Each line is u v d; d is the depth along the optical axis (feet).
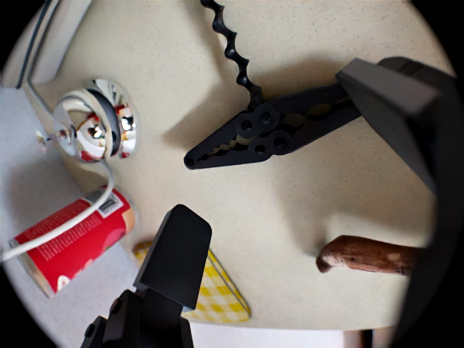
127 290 0.210
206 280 0.767
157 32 0.493
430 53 0.297
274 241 0.598
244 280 0.725
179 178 0.658
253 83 0.450
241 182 0.565
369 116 0.172
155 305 0.209
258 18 0.394
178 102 0.549
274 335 1.633
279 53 0.405
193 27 0.453
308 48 0.381
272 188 0.533
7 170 0.764
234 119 0.447
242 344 1.360
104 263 0.947
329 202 0.484
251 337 1.445
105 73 0.617
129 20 0.511
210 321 0.961
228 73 0.464
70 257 0.592
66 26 0.525
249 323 0.829
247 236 0.634
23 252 0.503
